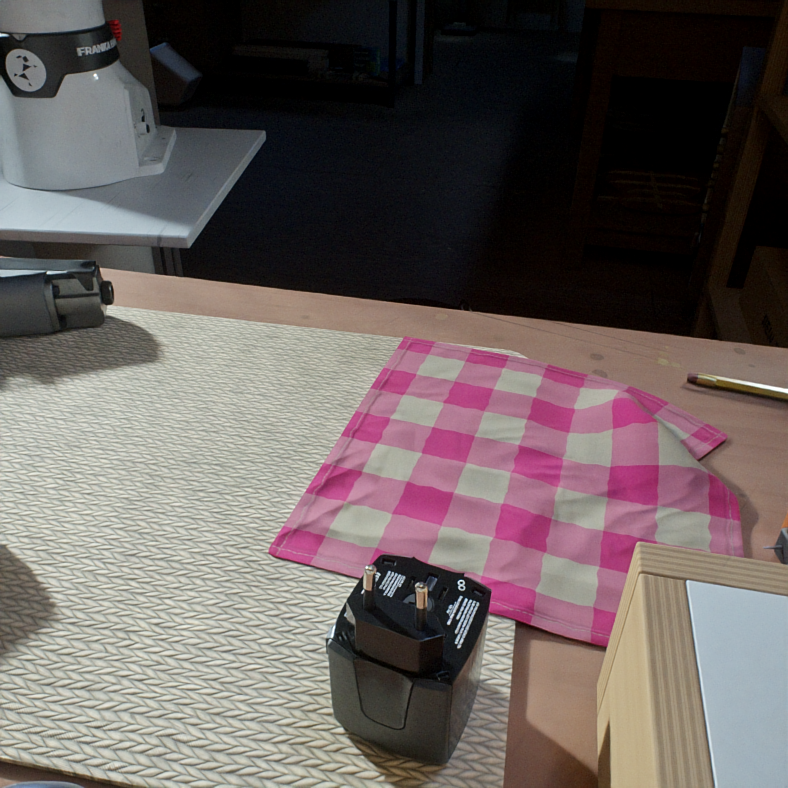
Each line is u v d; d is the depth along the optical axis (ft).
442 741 0.878
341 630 0.878
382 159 12.515
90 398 1.547
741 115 4.895
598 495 1.341
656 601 0.787
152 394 1.563
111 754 0.926
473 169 12.175
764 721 0.677
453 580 0.944
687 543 1.248
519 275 8.959
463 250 9.528
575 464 1.411
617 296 8.554
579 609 1.131
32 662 1.031
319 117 14.597
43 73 2.326
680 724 0.673
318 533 1.237
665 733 0.665
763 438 1.500
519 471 1.376
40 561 1.181
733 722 0.676
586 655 1.073
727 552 1.233
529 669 1.052
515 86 17.079
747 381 1.670
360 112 14.961
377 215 10.453
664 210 8.954
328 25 16.838
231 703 0.986
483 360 1.690
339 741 0.945
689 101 13.034
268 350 1.715
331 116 14.674
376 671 0.846
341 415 1.514
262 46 15.901
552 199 11.104
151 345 1.724
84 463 1.378
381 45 16.830
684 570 0.823
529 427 1.488
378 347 1.735
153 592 1.135
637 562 0.837
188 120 14.249
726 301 4.738
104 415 1.500
